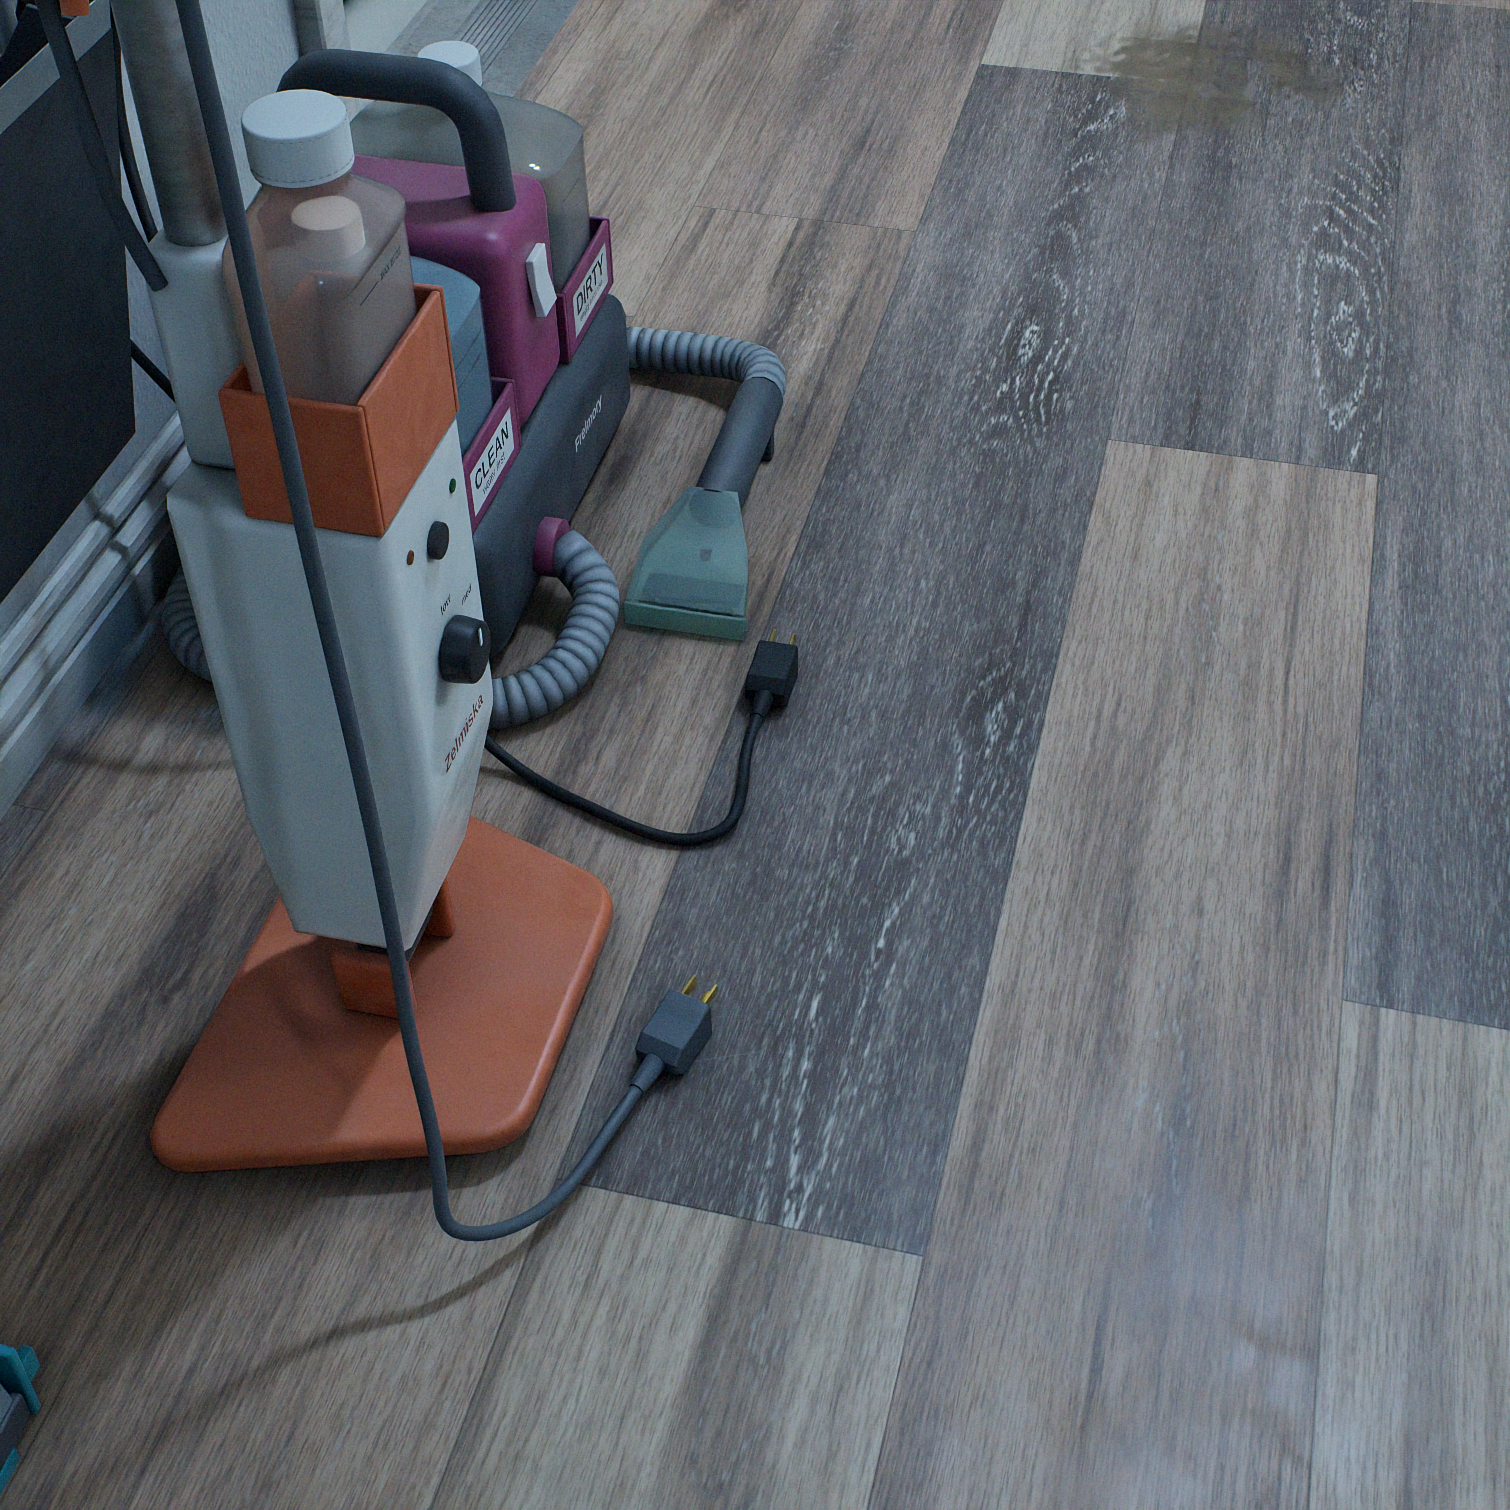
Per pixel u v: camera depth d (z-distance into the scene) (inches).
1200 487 55.99
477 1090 40.77
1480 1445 36.34
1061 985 43.83
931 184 67.79
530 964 43.04
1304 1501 35.67
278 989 42.69
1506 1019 42.98
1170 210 66.32
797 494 56.11
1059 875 46.06
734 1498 35.89
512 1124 40.29
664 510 55.72
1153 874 46.03
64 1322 38.58
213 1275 39.22
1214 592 52.87
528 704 49.10
